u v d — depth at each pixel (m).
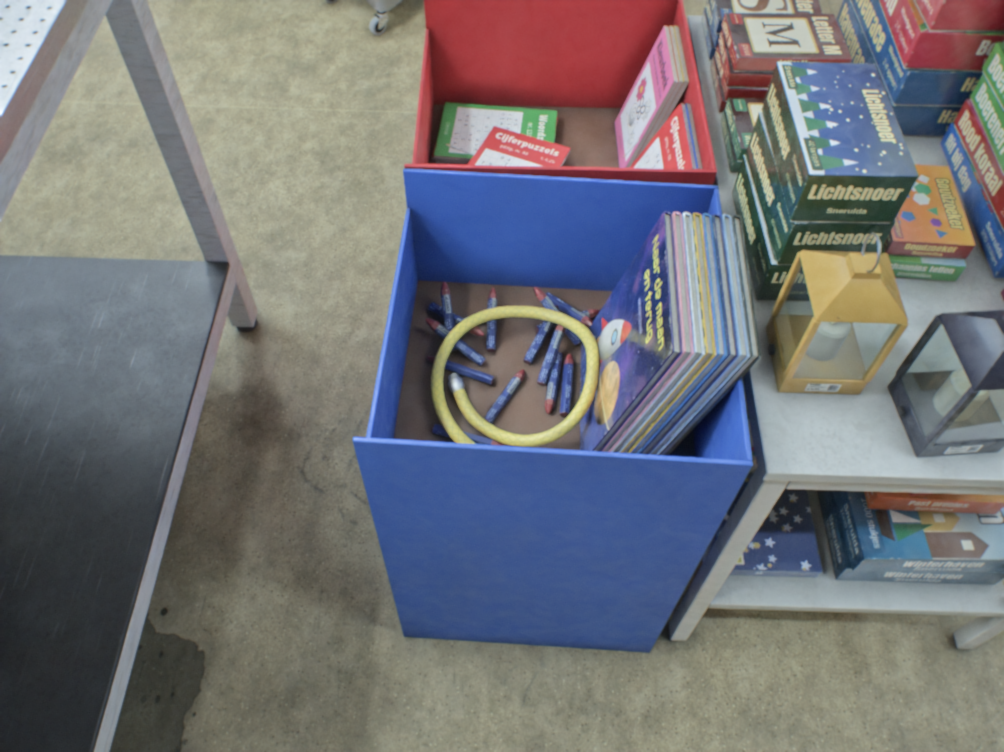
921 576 1.336
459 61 1.530
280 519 1.621
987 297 1.108
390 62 2.443
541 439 1.154
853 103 0.977
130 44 1.279
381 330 1.886
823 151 0.928
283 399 1.777
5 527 1.349
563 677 1.462
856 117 0.963
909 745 1.410
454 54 1.518
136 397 1.494
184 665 1.461
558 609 1.330
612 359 1.126
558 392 1.237
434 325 1.250
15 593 1.288
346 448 1.713
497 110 1.564
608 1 1.431
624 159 1.496
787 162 0.977
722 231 1.042
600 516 1.041
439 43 1.500
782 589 1.353
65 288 1.633
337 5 2.601
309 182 2.152
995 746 1.411
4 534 1.342
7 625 1.260
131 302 1.616
